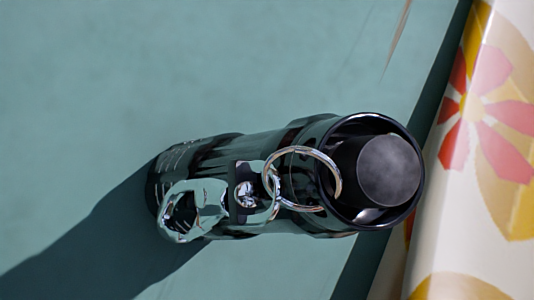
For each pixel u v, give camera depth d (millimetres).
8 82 194
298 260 216
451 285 212
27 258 193
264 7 217
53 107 197
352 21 225
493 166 227
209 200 171
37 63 196
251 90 214
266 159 165
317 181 153
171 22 208
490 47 234
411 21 232
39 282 194
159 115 206
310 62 220
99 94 201
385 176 152
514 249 223
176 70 208
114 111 202
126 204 202
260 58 216
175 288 204
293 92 218
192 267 206
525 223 227
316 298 217
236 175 164
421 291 209
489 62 233
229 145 182
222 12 213
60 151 197
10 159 193
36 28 197
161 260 204
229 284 209
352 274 221
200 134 209
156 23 207
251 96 214
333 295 218
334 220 156
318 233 165
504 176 228
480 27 234
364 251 222
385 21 229
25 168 194
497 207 224
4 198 192
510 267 221
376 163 152
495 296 216
